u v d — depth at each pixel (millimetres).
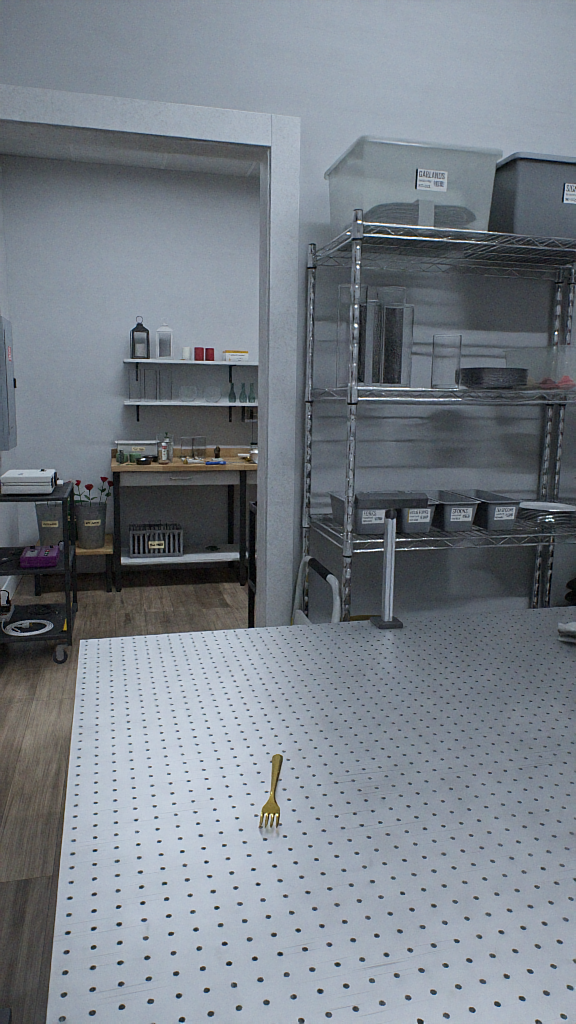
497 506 2051
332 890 769
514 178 1924
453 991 641
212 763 1029
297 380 2273
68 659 3632
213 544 5577
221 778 990
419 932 711
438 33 2201
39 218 4905
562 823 897
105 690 1275
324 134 2169
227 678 1337
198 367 5327
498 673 1383
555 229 1969
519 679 1355
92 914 728
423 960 676
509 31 2253
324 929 713
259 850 835
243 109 2101
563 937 707
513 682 1340
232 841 851
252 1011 617
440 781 991
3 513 4528
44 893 1939
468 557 2526
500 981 653
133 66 2013
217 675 1351
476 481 2484
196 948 687
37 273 4958
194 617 4345
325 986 644
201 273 5222
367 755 1059
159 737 1104
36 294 4979
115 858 816
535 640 1575
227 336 5341
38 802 2367
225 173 5121
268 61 2096
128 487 5348
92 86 1996
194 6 2025
